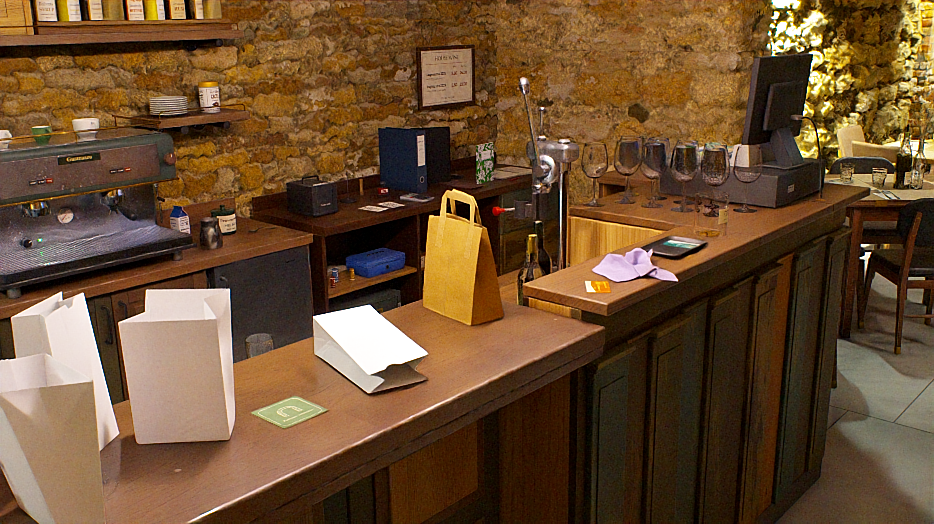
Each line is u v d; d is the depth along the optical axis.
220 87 3.970
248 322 3.577
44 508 1.140
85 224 3.288
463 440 2.089
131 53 3.657
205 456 1.381
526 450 2.180
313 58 4.354
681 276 2.156
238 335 3.551
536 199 2.643
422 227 5.051
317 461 1.361
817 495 3.347
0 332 2.868
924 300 5.482
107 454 1.392
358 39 4.518
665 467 2.386
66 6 3.246
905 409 4.059
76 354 1.359
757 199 2.841
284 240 3.630
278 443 1.419
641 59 4.730
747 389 2.744
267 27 4.107
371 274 4.212
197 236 3.717
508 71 5.327
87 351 1.392
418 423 1.516
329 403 1.563
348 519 1.879
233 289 3.496
